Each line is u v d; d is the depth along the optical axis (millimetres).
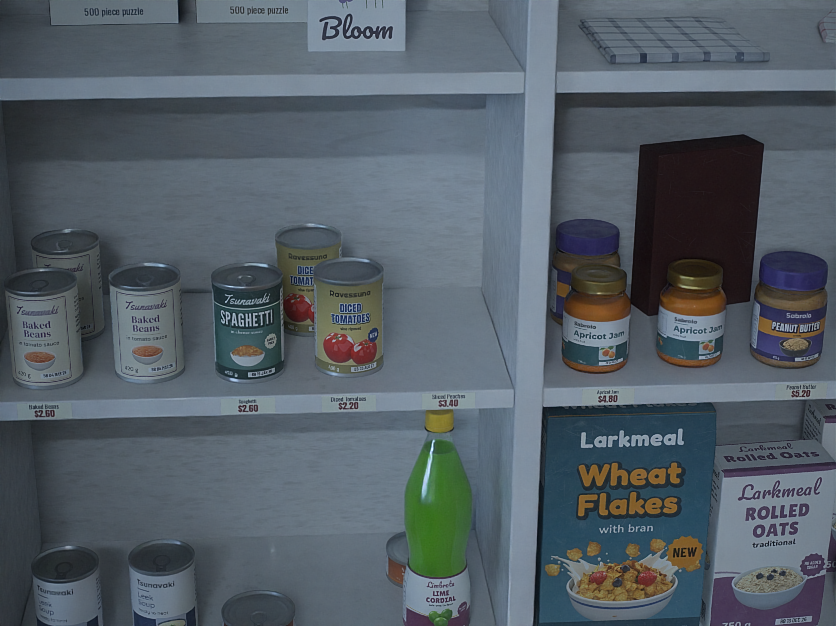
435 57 1620
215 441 2024
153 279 1683
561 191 1936
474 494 2082
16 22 1767
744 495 1804
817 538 1842
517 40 1616
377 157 1902
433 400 1690
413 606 1835
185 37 1700
